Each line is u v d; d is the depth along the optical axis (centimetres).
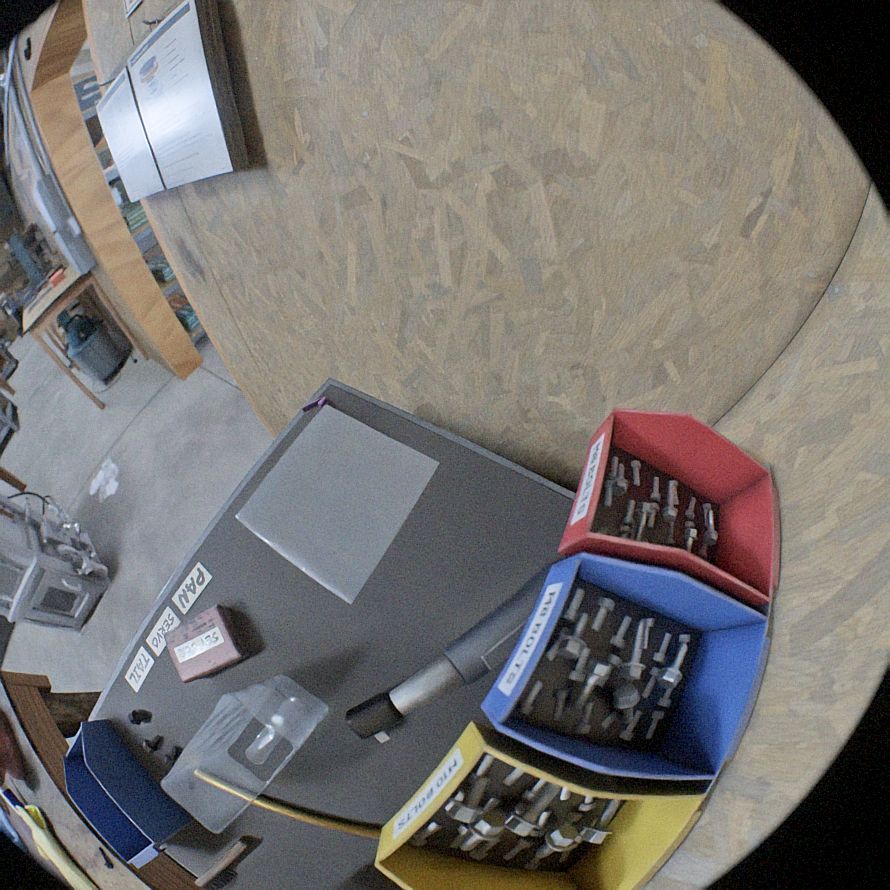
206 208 40.0
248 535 28.9
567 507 28.5
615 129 11.0
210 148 24.0
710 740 5.2
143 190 36.4
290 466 32.8
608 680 12.6
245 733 18.5
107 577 110.0
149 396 172.6
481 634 20.4
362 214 30.3
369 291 40.2
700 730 6.5
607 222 17.7
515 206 21.5
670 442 17.4
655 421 17.2
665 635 13.1
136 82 13.6
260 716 19.6
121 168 32.4
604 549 14.9
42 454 156.1
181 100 17.4
